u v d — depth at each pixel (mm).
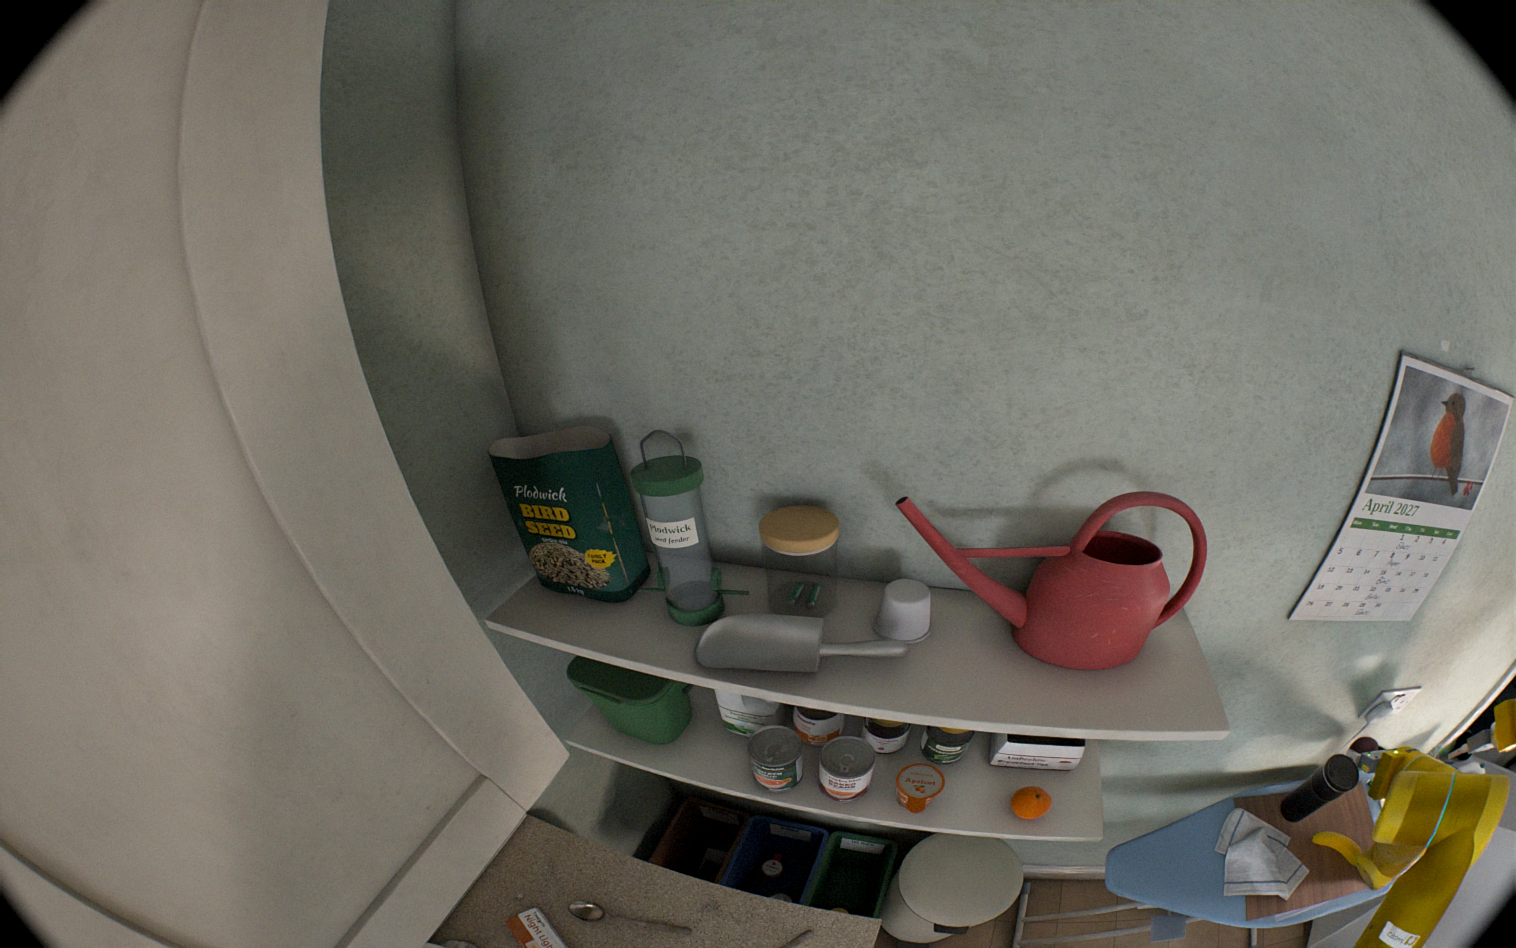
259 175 110
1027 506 515
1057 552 442
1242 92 196
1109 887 496
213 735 122
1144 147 280
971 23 260
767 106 367
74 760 50
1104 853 924
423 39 325
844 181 393
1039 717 406
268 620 160
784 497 610
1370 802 372
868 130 358
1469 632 286
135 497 101
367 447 202
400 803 216
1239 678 526
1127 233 334
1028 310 408
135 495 101
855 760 609
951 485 532
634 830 1092
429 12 303
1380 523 334
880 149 366
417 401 522
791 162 396
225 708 132
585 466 524
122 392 90
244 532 150
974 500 532
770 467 593
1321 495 368
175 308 103
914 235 404
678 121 396
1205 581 479
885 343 472
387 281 444
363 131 335
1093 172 314
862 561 626
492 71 391
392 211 417
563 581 629
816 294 465
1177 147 266
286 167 120
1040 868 1035
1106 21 210
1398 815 147
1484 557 244
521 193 484
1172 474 435
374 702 213
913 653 510
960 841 882
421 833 225
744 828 1144
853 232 420
